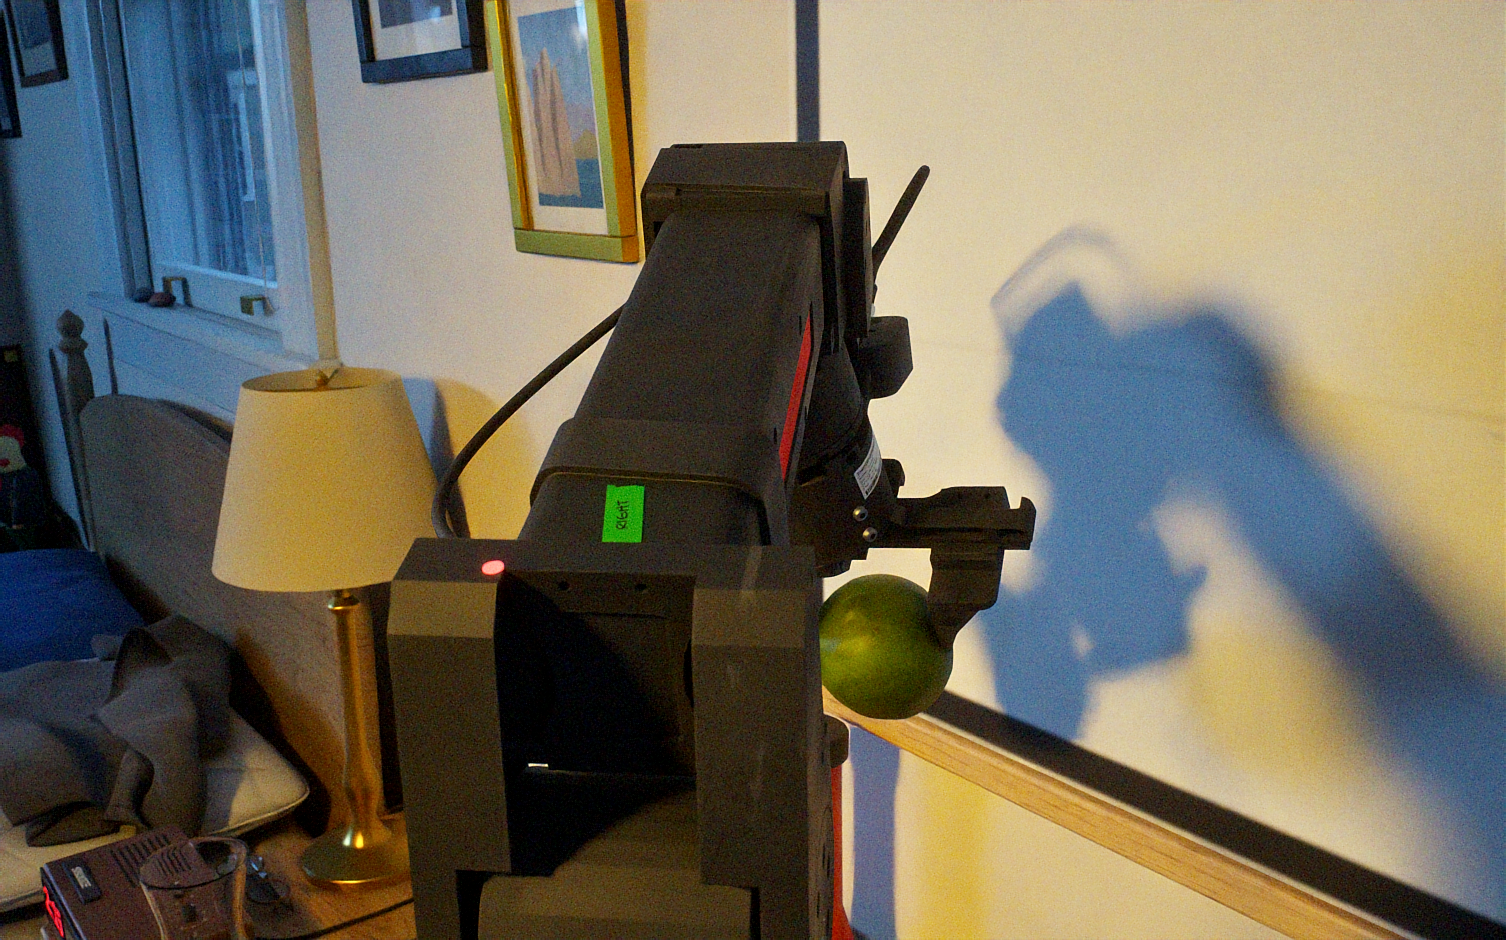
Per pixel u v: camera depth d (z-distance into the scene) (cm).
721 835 27.2
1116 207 66.9
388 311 147.2
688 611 27.4
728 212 43.1
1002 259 73.4
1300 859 64.4
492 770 27.6
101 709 166.8
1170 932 73.6
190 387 211.4
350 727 140.4
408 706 27.4
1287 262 60.1
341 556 126.0
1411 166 55.0
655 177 43.9
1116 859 75.9
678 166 44.2
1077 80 67.5
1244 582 64.5
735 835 27.2
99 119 231.1
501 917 28.5
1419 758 58.8
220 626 199.1
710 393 33.6
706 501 29.7
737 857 27.3
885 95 78.5
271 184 165.5
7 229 330.5
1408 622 58.2
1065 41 67.7
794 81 84.8
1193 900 72.0
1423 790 58.9
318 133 155.3
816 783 28.6
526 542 28.1
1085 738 74.1
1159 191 64.8
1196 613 67.0
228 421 203.6
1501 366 53.5
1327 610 61.2
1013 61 70.6
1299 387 60.6
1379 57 55.3
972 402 76.9
